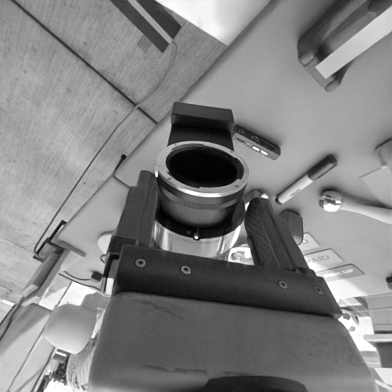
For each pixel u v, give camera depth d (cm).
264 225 16.2
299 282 11.2
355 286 69.8
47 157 175.5
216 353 7.6
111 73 118.6
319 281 11.6
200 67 107.4
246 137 39.9
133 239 11.4
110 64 115.5
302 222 51.9
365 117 35.7
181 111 25.0
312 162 43.2
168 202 17.3
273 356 8.0
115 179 59.5
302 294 10.6
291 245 14.8
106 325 7.5
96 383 6.4
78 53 115.0
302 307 10.1
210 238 17.2
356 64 31.2
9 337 196.1
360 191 45.5
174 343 7.4
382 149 37.4
